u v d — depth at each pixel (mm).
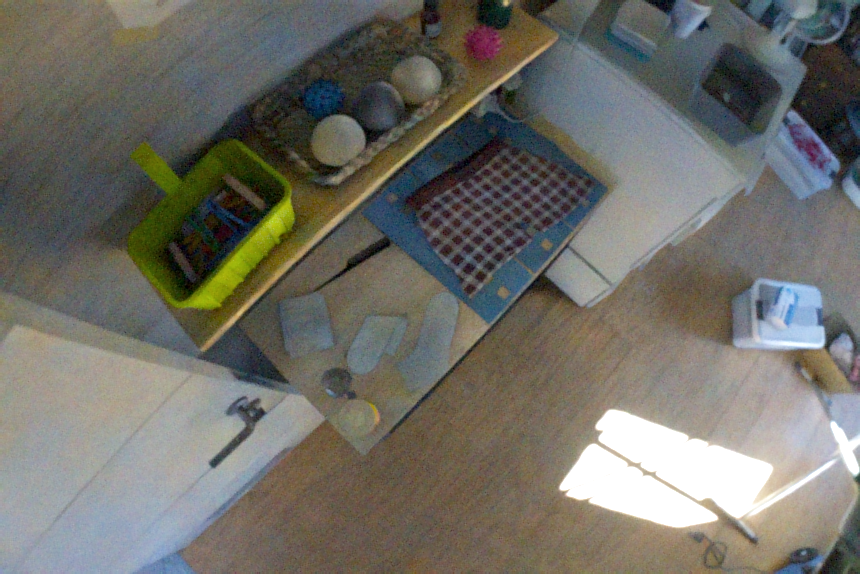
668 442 1865
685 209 1078
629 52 912
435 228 1112
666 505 1789
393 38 663
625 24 864
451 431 1864
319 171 621
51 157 383
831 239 2174
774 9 2128
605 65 923
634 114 975
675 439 1869
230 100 565
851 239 2184
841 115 2261
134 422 557
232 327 1065
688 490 1806
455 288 1084
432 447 1844
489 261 1095
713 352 1977
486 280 1079
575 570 1711
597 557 1727
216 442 931
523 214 1131
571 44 932
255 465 1465
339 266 1092
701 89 801
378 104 577
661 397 1918
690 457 1847
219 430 887
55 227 449
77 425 437
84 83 360
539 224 1126
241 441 832
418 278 1090
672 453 1852
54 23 282
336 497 1775
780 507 1772
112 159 465
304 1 525
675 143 944
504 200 1138
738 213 2178
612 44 926
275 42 546
